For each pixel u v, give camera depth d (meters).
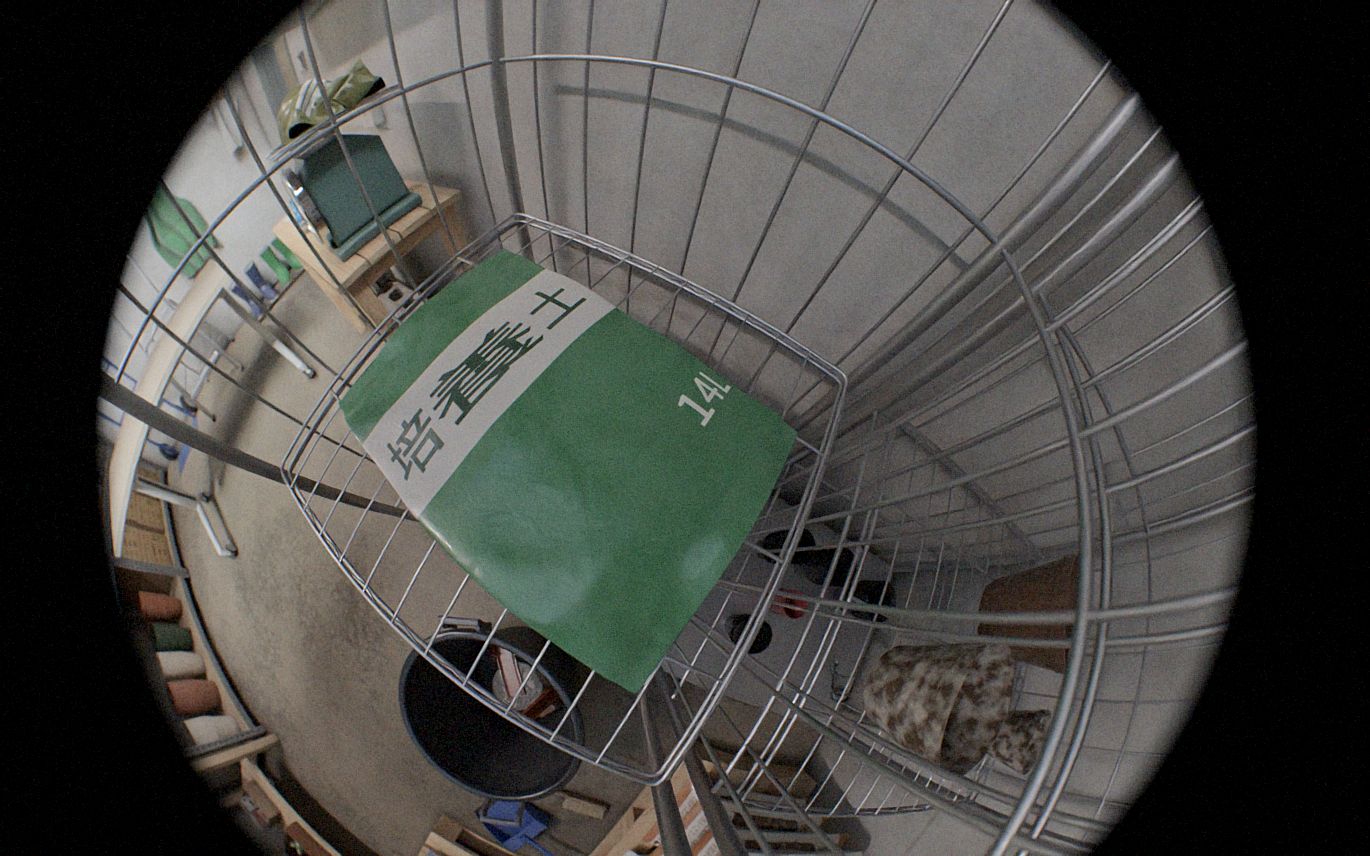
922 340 0.362
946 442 0.474
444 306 0.322
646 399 0.328
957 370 0.357
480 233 0.623
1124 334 0.121
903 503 0.707
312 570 0.686
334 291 0.779
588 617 0.246
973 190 0.171
